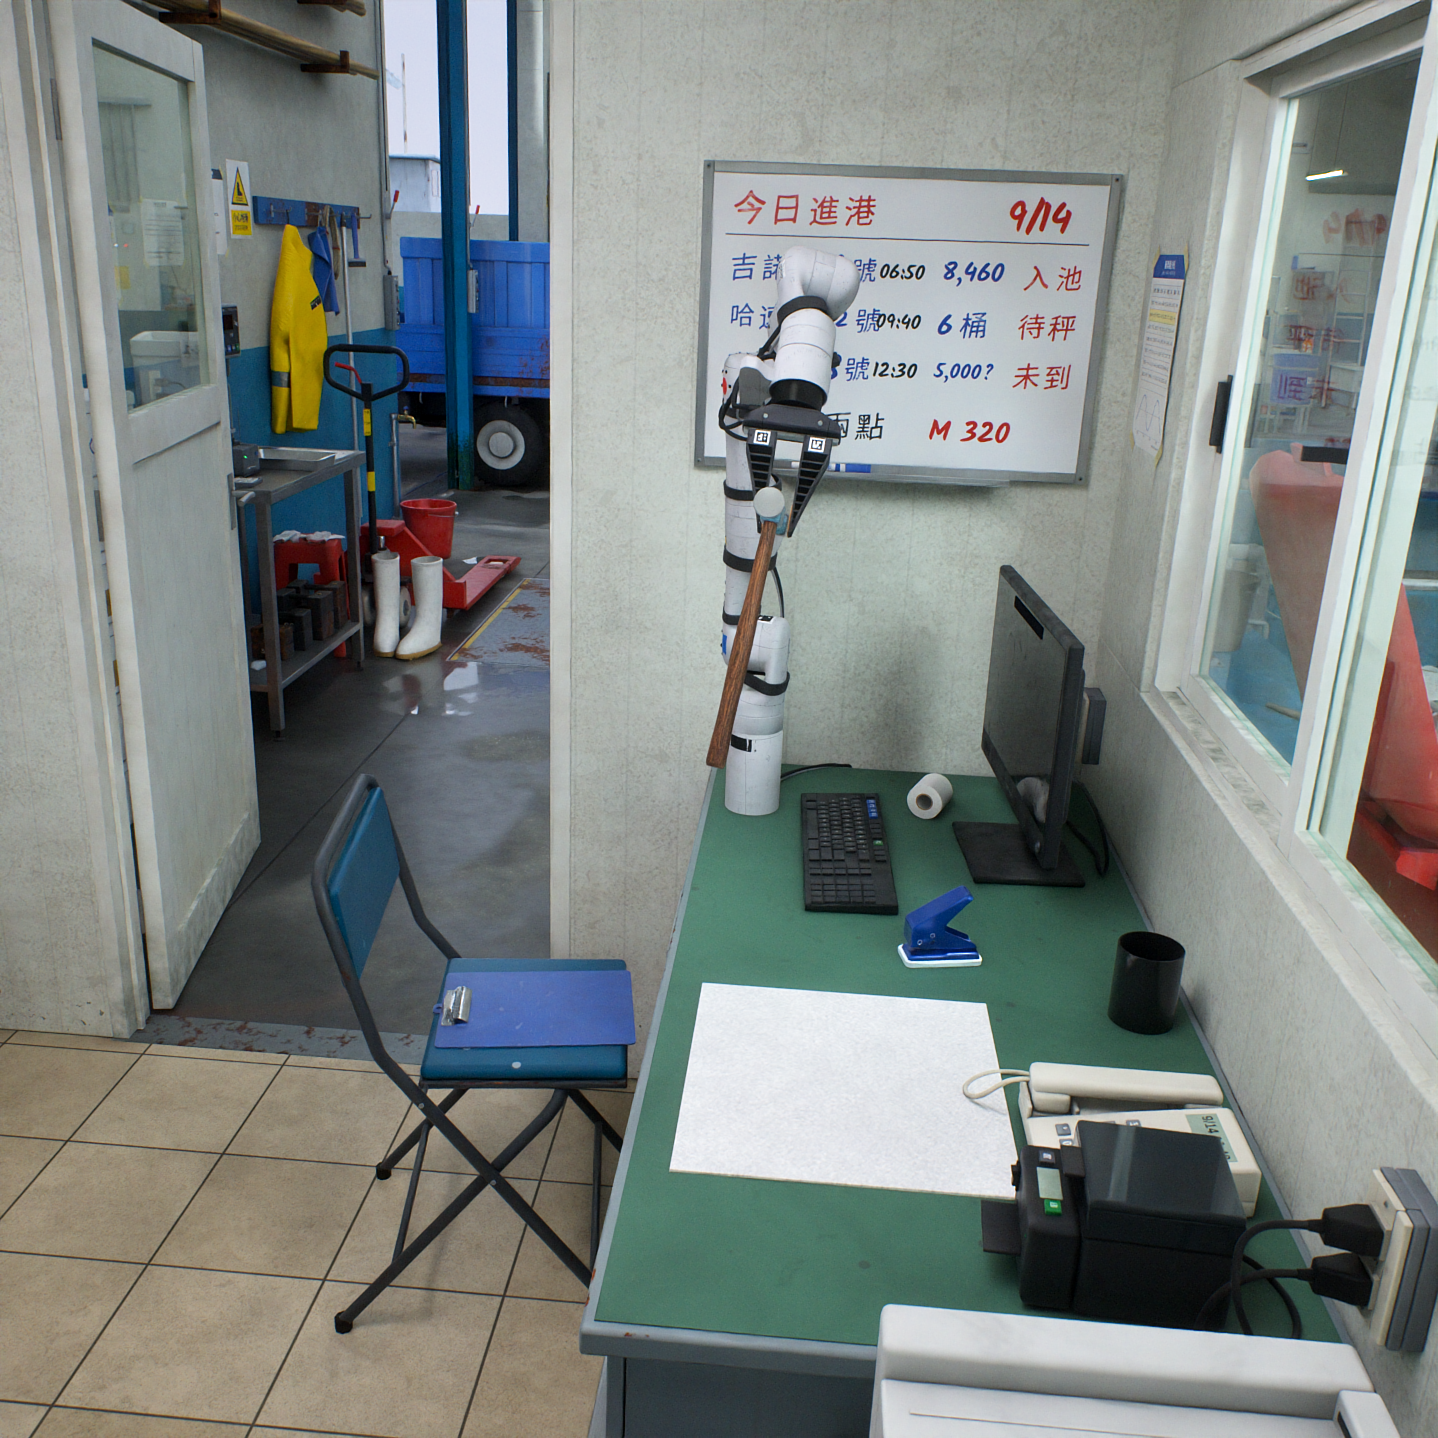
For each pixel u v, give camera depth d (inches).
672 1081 61.42
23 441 100.00
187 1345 84.08
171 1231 93.61
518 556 300.67
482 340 372.24
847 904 77.58
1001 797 95.60
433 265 369.43
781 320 68.43
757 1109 59.44
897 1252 51.38
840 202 89.91
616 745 103.75
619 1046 84.03
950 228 89.87
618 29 88.20
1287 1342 41.31
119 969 113.55
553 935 109.29
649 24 87.97
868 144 89.16
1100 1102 58.83
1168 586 82.07
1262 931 60.32
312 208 236.54
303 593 209.54
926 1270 50.52
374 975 127.19
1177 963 65.70
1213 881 67.79
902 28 86.87
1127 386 92.60
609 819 105.72
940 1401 40.09
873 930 75.95
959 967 72.32
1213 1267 47.02
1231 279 76.36
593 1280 49.53
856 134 89.03
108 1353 83.25
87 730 106.91
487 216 528.31
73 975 114.10
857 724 101.68
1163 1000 66.10
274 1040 116.19
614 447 96.68
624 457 96.84
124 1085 109.38
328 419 252.99
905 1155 56.77
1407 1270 42.30
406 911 139.56
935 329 91.94
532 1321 87.01
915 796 91.25
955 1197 54.53
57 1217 94.51
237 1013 120.11
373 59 265.33
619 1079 82.35
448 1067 81.35
